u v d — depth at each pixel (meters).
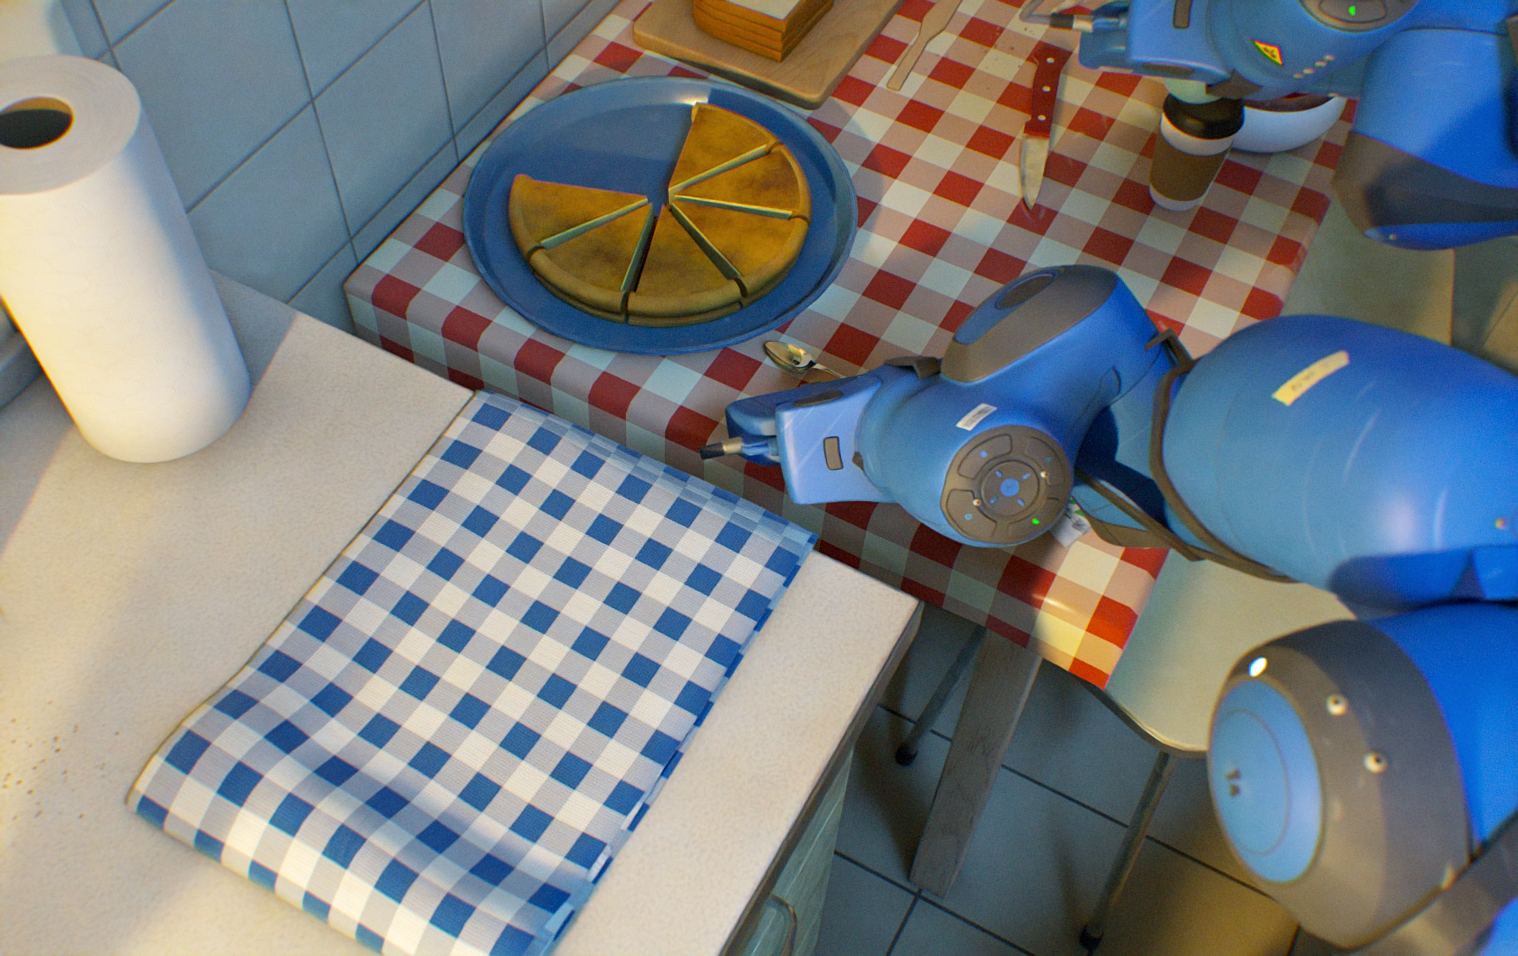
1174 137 1.219
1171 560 1.441
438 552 0.895
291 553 0.899
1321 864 0.468
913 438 0.821
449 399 0.970
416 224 1.252
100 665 0.851
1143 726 1.341
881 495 0.922
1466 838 0.453
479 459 0.934
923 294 1.223
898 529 1.091
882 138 1.331
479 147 1.312
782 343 1.180
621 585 0.885
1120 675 1.366
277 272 1.185
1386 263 1.681
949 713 1.849
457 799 0.803
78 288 0.804
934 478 0.794
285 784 0.785
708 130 1.282
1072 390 0.801
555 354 1.174
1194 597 1.417
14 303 0.825
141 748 0.822
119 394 0.878
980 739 1.381
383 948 0.748
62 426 0.949
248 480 0.929
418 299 1.204
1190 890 1.727
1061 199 1.292
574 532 0.905
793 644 0.872
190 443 0.931
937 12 1.430
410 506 0.915
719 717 0.844
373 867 0.757
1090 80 1.386
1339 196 0.865
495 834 0.791
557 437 0.945
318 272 1.235
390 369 0.983
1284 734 0.477
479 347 1.187
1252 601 1.416
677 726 0.831
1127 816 1.777
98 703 0.837
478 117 1.357
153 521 0.909
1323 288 1.656
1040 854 1.747
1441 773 0.454
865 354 1.183
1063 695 1.869
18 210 0.753
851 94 1.364
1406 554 0.520
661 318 1.187
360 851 0.762
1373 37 0.780
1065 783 1.800
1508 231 0.821
